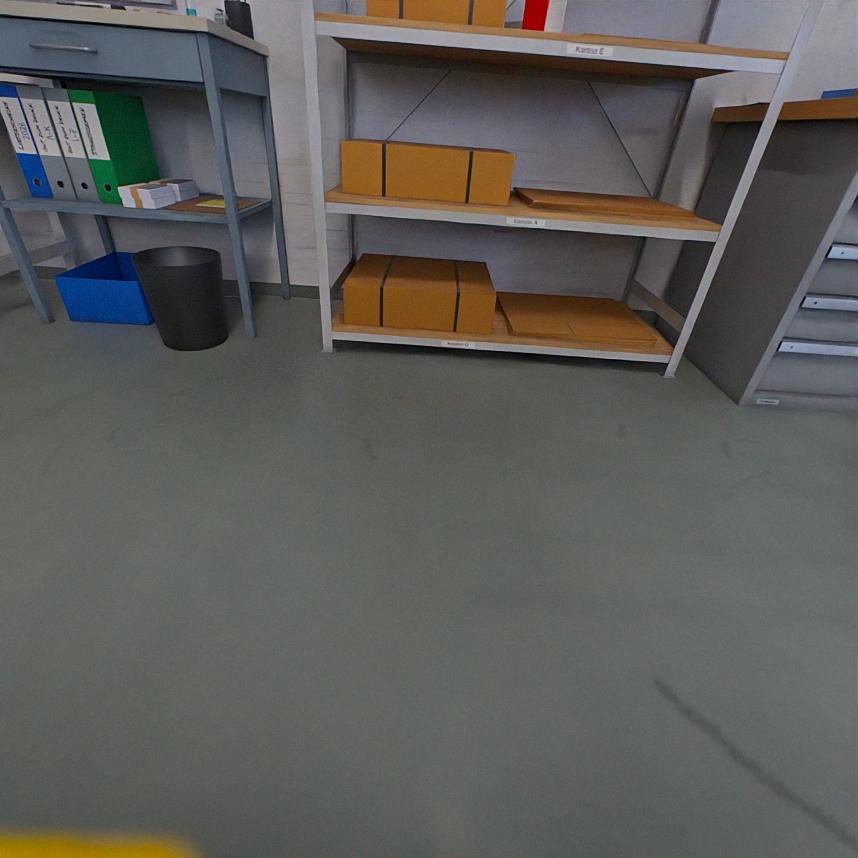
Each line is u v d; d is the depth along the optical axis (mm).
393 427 1286
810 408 1538
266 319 1900
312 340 1752
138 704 648
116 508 959
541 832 559
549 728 659
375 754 617
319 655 725
